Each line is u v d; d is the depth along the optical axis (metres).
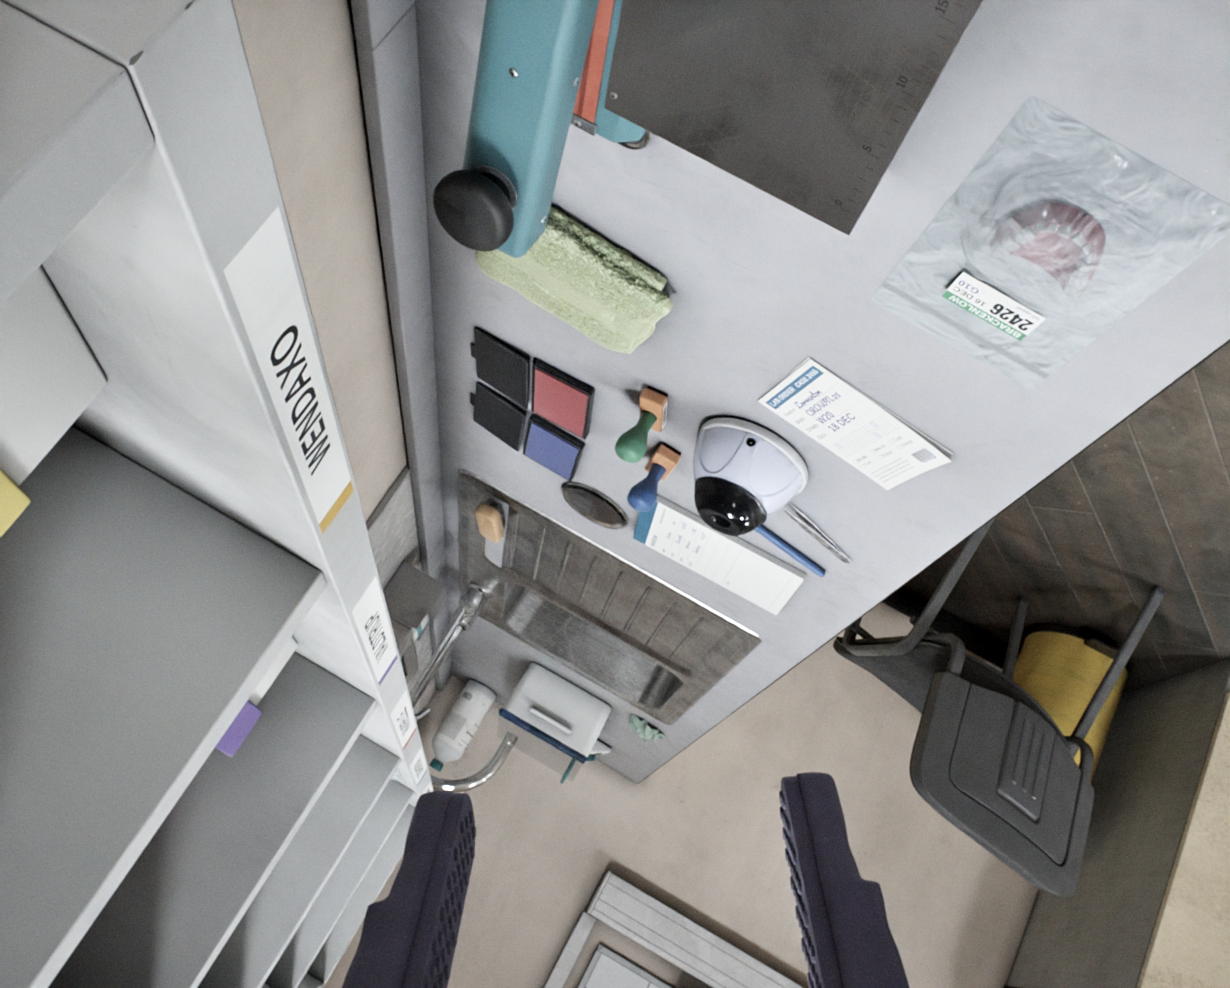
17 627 0.353
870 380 0.885
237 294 0.208
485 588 2.036
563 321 1.059
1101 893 2.649
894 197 0.706
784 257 0.812
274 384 0.246
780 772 3.004
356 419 1.205
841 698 3.101
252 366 0.231
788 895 2.885
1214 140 0.561
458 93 0.847
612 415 1.175
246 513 0.357
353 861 1.012
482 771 1.927
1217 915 2.385
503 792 2.903
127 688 0.350
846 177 0.629
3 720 0.342
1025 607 2.923
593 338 1.002
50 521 0.368
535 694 2.309
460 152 0.911
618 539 1.477
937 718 2.165
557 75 0.544
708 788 2.966
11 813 0.333
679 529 1.317
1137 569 2.550
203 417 0.283
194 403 0.276
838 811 0.223
